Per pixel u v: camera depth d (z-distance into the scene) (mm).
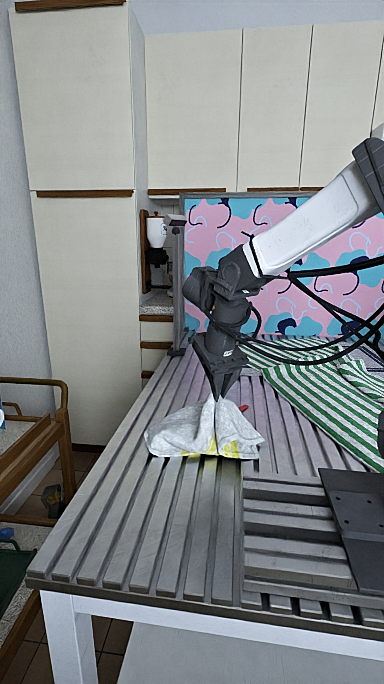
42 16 1365
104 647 1054
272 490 497
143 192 1650
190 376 1009
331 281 1370
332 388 923
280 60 1517
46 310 1721
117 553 440
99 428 1880
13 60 1450
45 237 1616
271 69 1531
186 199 1360
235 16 1760
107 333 1716
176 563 427
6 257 1454
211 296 583
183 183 1708
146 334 1692
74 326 1727
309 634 395
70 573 415
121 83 1398
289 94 1549
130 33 1366
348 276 1355
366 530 408
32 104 1461
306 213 429
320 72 1512
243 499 510
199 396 892
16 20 1380
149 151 1686
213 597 388
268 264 476
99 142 1471
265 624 401
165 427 668
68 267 1644
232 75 1555
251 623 403
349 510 438
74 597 433
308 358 1066
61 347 1769
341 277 1360
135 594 403
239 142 1627
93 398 1831
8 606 949
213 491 549
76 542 456
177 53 1557
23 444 924
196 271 593
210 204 1352
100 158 1488
